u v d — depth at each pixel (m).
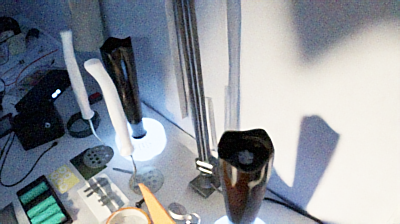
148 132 0.679
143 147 0.643
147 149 0.639
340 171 0.404
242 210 0.343
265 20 0.377
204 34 0.486
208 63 0.519
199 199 0.566
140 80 0.718
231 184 0.310
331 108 0.366
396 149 0.308
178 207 0.534
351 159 0.377
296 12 0.333
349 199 0.414
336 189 0.428
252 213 0.353
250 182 0.298
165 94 0.654
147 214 0.547
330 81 0.347
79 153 0.685
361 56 0.295
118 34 0.682
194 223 0.520
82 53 1.051
